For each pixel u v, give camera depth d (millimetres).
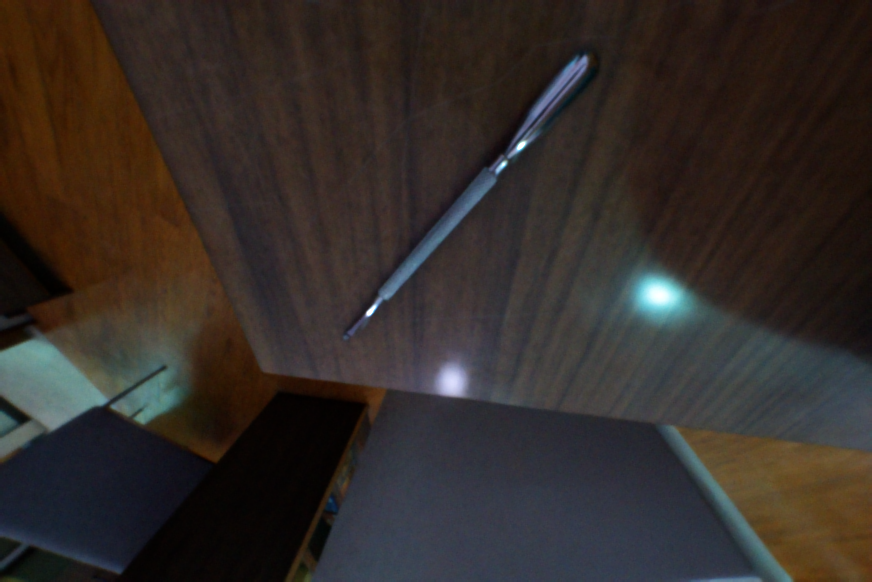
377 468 691
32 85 737
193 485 1234
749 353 110
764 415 127
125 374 1498
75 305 1229
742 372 116
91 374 1551
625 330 113
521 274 106
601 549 247
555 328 117
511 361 131
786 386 117
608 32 67
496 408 490
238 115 89
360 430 1277
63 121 778
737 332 106
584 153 81
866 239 83
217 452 1901
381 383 154
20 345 1486
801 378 114
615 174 83
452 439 529
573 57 69
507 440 420
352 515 631
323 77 80
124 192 877
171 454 1233
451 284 112
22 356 1549
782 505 1305
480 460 435
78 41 665
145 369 1441
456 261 106
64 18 644
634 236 92
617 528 248
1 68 724
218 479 996
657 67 69
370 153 90
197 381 1434
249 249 117
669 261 95
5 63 716
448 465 487
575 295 107
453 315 121
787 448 1089
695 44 66
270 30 76
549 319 115
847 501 1219
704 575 194
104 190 883
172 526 866
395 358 142
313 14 73
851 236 83
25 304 1039
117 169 836
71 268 1102
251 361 1273
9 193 942
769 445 1094
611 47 68
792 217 83
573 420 355
